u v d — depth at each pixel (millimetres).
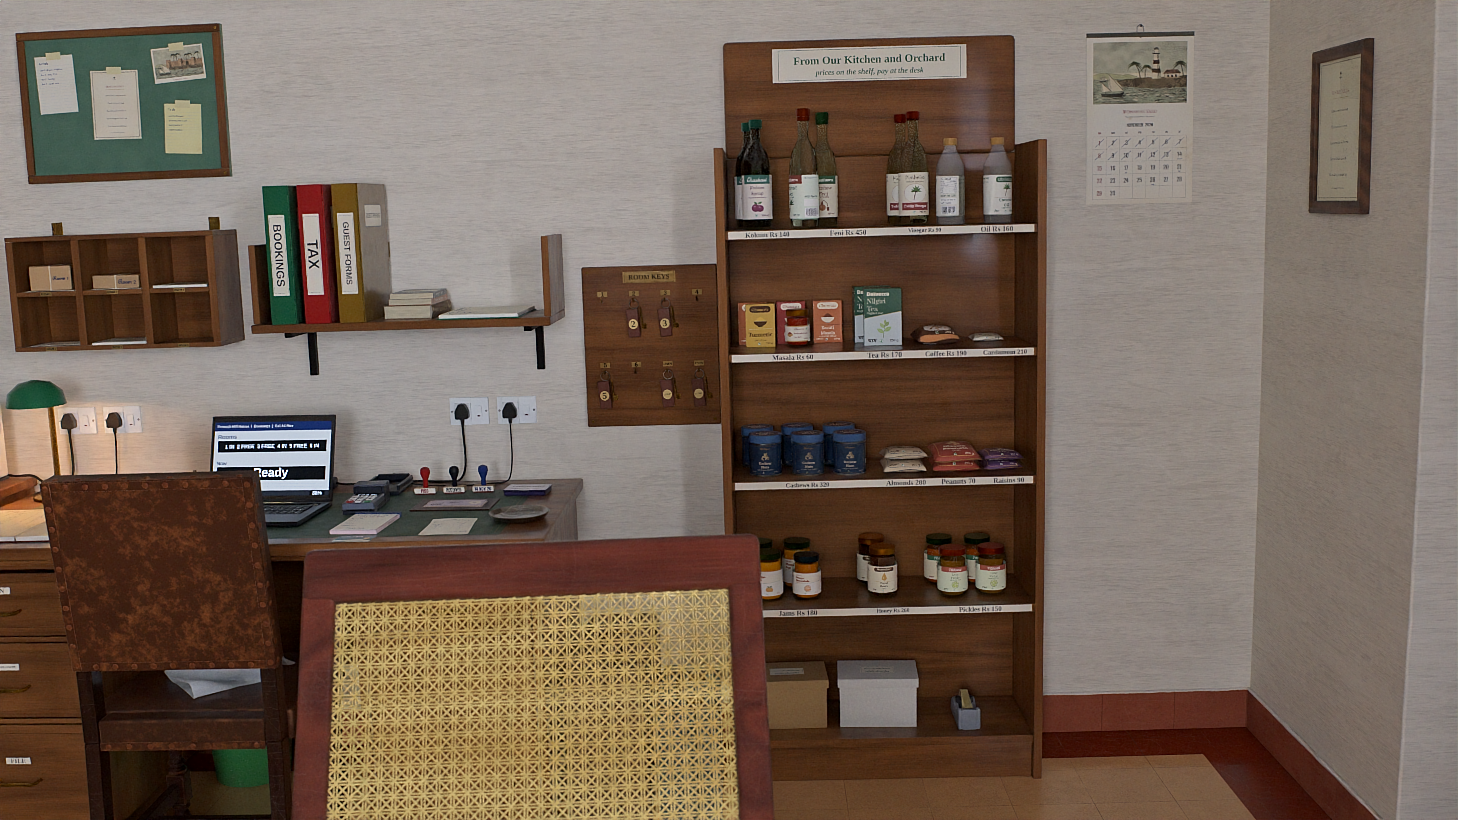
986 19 3514
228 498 2702
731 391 3587
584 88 3562
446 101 3574
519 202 3611
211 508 2708
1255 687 3730
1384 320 2898
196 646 2790
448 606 3078
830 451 3562
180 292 3654
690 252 3622
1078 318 3627
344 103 3580
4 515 3348
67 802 3167
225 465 3458
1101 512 3705
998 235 3570
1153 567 3726
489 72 3561
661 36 3538
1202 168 3560
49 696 3128
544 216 3615
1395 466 2863
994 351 3326
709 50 3541
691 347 3638
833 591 3581
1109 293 3615
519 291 3647
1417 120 2720
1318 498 3275
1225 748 3638
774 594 3499
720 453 3702
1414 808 2874
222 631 2781
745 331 3555
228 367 3694
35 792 3165
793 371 3636
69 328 3675
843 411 3650
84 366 3702
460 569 1800
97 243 3585
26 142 3588
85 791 3162
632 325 3611
